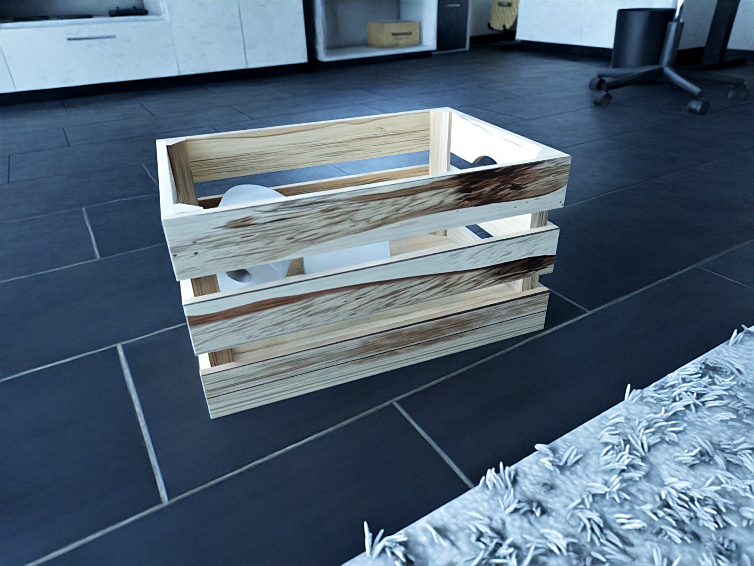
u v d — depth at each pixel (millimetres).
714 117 1771
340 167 1412
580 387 636
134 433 590
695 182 1237
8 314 814
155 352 719
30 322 793
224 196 752
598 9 2914
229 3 2517
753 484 489
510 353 696
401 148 863
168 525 488
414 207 572
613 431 551
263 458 554
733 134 1583
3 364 706
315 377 632
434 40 3235
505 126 1748
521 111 1933
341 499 507
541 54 3292
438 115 845
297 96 2307
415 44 3288
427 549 452
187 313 533
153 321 786
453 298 759
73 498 517
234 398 603
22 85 2239
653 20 2181
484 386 642
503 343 716
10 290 879
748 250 932
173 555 463
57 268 944
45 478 539
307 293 573
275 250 536
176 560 459
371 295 606
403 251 895
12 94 2285
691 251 935
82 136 1781
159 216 1145
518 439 567
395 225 574
